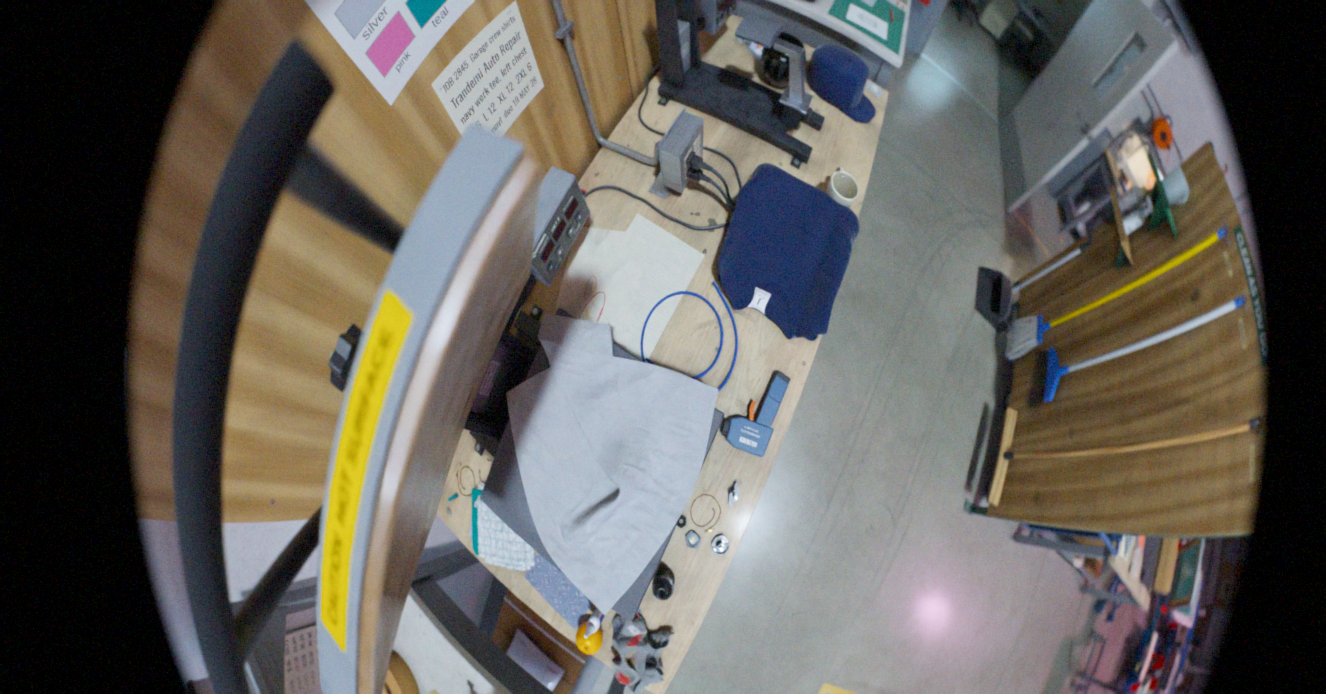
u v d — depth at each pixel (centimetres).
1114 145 82.9
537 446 58.1
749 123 83.2
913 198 171.0
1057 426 93.9
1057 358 100.3
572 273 79.5
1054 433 94.9
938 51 203.3
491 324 26.9
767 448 73.1
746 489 71.8
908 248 165.4
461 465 72.3
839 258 71.9
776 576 140.7
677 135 67.5
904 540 141.6
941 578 137.2
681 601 68.0
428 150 38.8
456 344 14.8
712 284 78.8
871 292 160.9
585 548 55.3
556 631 109.2
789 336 75.4
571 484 57.1
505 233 14.4
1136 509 36.0
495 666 61.2
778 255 77.1
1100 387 69.5
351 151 24.6
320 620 8.9
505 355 67.4
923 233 167.2
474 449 72.5
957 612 133.2
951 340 157.1
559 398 59.5
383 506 11.4
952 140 181.7
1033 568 133.1
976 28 225.5
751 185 74.7
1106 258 69.9
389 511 11.6
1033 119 133.3
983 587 134.4
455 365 16.9
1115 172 87.6
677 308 77.9
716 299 78.2
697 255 79.9
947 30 214.3
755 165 84.2
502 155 13.4
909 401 152.2
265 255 15.3
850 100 83.6
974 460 146.7
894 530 142.6
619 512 55.9
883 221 167.8
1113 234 63.6
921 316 159.1
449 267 12.6
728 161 84.4
